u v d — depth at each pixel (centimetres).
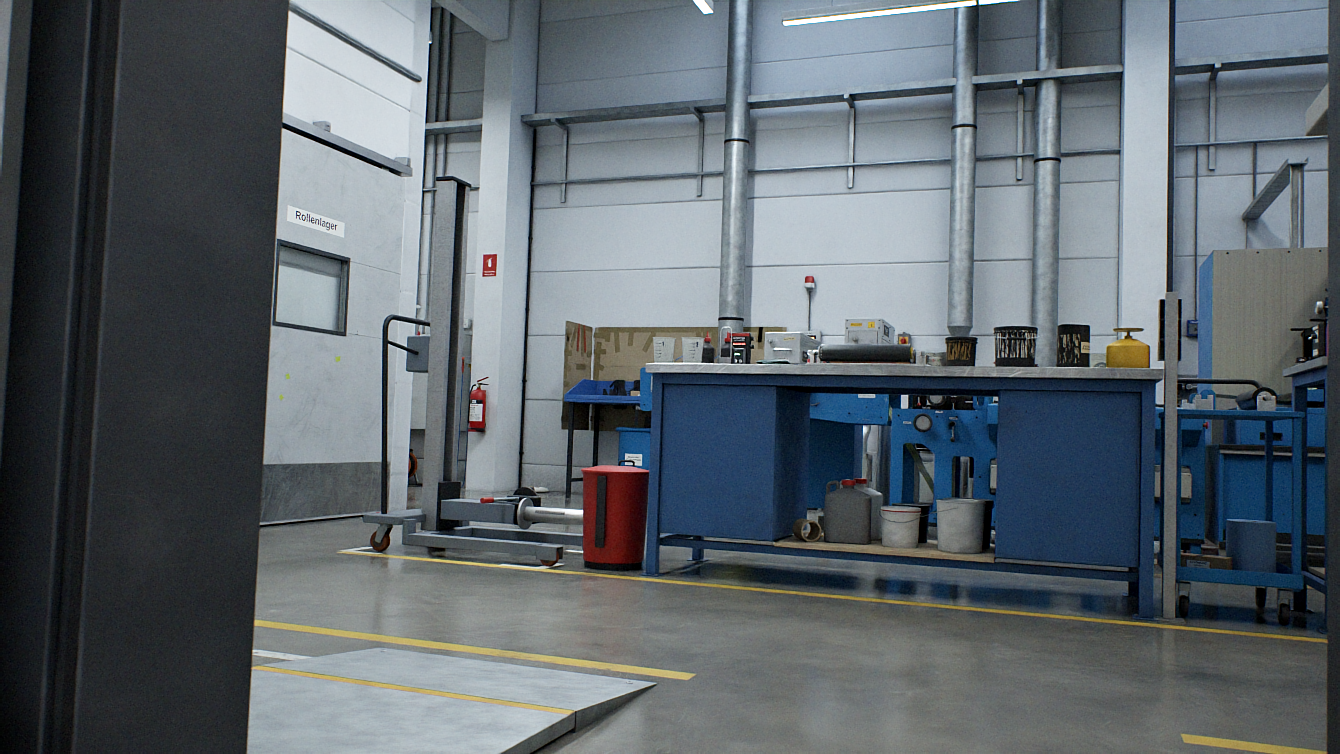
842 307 893.3
